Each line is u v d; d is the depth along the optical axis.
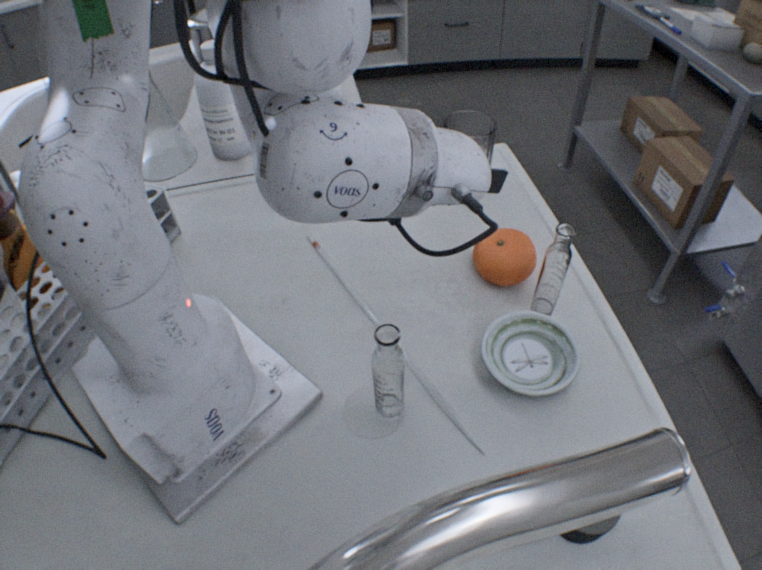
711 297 1.667
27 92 1.044
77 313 0.512
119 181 0.252
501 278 0.514
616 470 0.286
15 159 0.970
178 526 0.370
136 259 0.280
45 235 0.236
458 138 0.346
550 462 0.304
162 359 0.340
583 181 2.151
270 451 0.418
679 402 1.387
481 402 0.446
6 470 0.392
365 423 0.436
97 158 0.239
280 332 0.506
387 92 2.763
